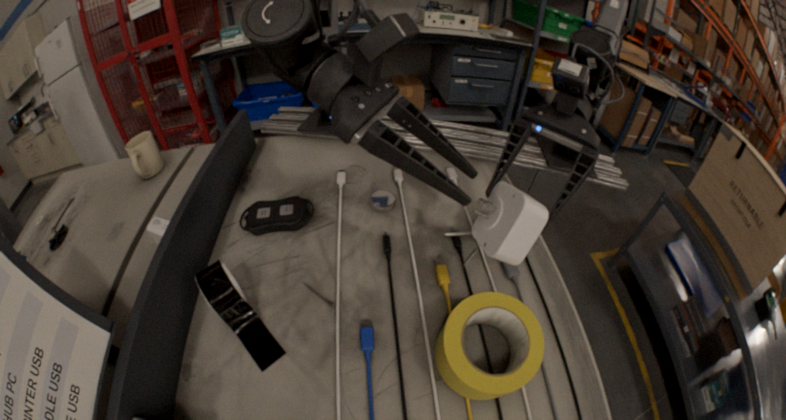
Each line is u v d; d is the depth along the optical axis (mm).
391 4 1970
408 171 251
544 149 564
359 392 260
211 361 270
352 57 2295
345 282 364
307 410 242
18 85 1159
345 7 1965
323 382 267
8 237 625
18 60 954
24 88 1401
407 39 208
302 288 355
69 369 115
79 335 145
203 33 1809
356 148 595
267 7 173
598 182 516
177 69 2101
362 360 287
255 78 2328
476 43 1599
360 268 380
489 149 563
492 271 372
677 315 756
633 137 2023
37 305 111
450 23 1624
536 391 243
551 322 304
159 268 256
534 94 2400
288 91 2318
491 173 536
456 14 1580
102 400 184
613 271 1259
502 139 621
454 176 513
